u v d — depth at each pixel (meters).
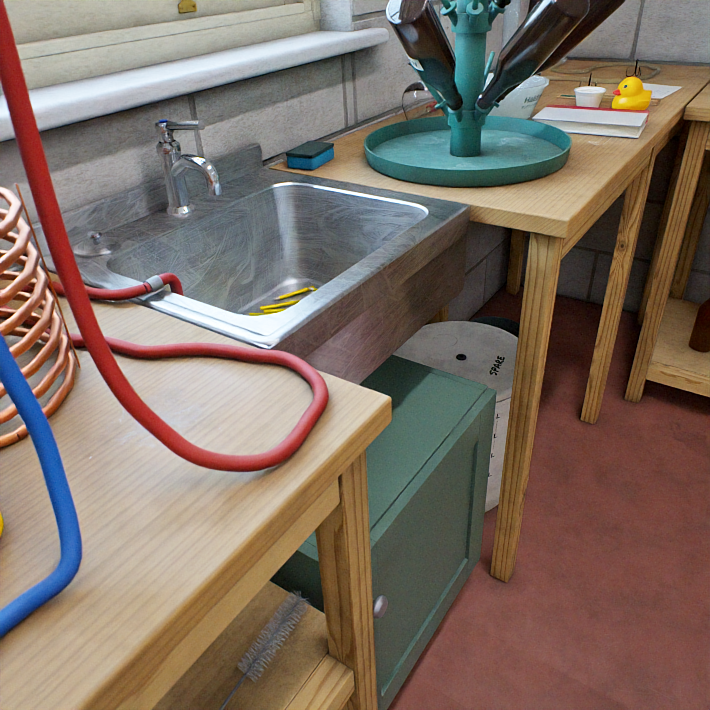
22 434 0.561
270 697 0.759
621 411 1.960
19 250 0.536
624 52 2.053
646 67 1.956
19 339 0.714
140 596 0.421
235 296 1.129
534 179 1.104
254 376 0.632
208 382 0.626
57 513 0.428
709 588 1.422
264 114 1.218
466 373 1.473
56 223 0.412
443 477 1.042
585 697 1.231
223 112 1.131
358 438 0.560
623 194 2.268
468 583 1.461
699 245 2.205
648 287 2.293
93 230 0.918
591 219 1.158
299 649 0.809
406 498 0.943
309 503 0.518
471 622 1.377
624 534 1.560
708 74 1.822
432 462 1.006
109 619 0.407
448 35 1.717
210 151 1.131
